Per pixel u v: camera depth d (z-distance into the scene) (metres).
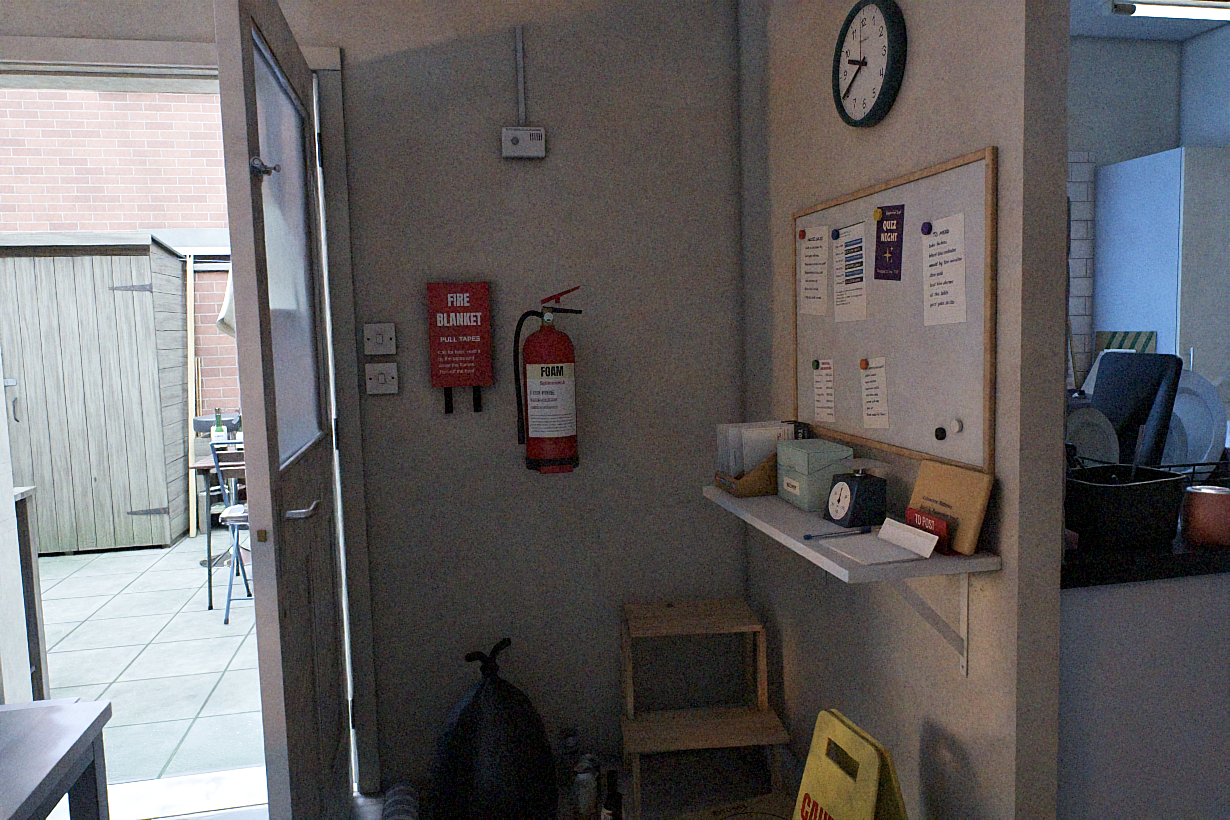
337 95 2.285
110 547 5.316
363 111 2.317
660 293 2.523
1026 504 1.379
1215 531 1.489
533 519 2.501
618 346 2.510
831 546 1.507
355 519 2.384
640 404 2.538
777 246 2.292
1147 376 1.739
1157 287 4.115
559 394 2.316
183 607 4.205
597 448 2.522
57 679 3.347
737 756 2.601
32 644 2.822
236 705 3.060
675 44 2.472
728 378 2.586
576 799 2.259
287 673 1.546
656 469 2.564
